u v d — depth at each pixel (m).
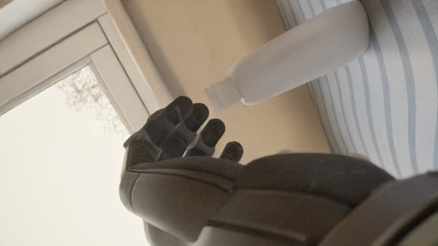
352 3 0.208
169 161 0.091
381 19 0.196
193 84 0.493
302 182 0.052
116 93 0.639
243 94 0.222
